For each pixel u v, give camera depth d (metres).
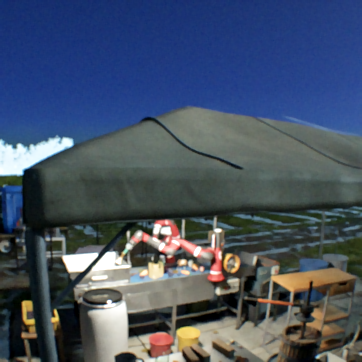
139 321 4.667
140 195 1.011
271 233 11.507
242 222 14.100
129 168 0.994
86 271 1.001
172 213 1.053
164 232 4.663
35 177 0.893
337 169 1.497
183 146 1.530
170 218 1.052
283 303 2.463
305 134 2.931
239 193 1.140
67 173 0.925
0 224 9.031
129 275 3.634
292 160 1.679
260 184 1.179
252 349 3.712
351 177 1.415
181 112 2.454
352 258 7.370
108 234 11.442
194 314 4.323
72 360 3.504
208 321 4.626
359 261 7.065
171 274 3.956
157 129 1.675
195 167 1.091
